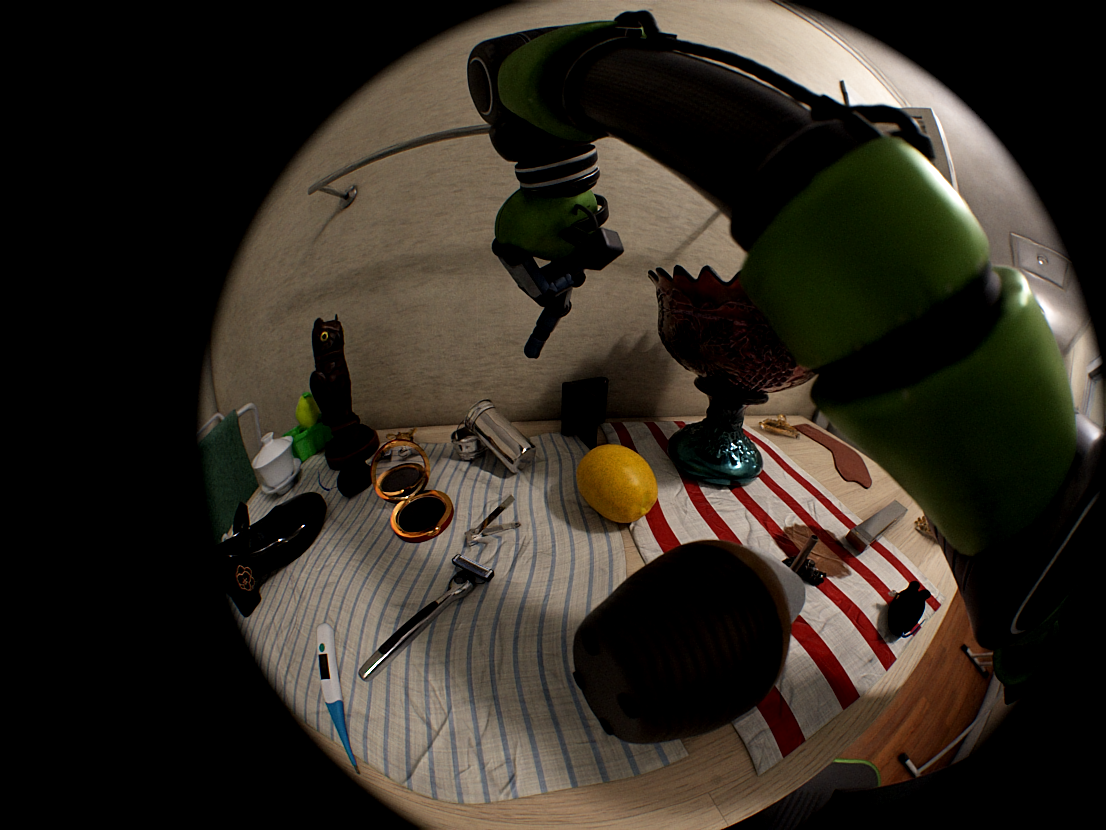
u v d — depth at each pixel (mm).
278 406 200
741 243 64
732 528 281
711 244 420
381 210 189
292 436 181
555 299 229
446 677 99
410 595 142
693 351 269
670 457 380
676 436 398
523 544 225
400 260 255
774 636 69
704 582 81
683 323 261
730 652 64
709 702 59
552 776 62
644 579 93
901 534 272
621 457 249
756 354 236
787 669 138
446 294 318
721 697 59
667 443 406
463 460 324
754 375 256
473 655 122
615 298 420
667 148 51
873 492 369
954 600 779
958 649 483
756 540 266
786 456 453
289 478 144
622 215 353
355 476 205
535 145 87
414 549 183
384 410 348
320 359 172
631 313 440
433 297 311
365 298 251
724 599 75
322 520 145
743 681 62
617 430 466
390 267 251
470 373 391
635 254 393
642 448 421
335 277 198
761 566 86
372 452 281
